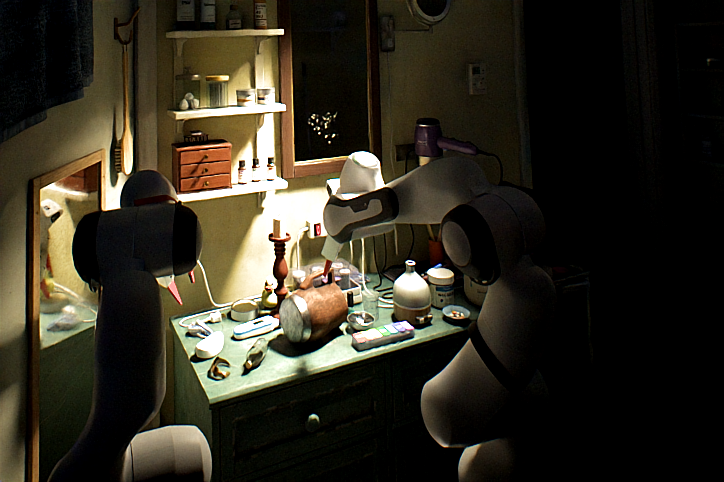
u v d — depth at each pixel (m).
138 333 0.840
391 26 2.125
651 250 2.736
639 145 2.781
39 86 1.189
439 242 2.069
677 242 2.755
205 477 0.879
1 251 1.101
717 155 2.768
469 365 0.999
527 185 2.375
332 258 1.442
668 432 2.427
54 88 1.276
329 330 1.589
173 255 0.923
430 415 1.004
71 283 1.347
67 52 1.282
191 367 1.498
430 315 1.666
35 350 1.181
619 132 3.598
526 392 1.028
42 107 1.194
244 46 1.934
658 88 2.750
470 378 0.990
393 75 2.166
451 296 1.765
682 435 2.407
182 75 1.738
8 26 1.130
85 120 1.454
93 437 0.837
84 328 1.403
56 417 1.265
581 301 3.182
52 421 1.248
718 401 2.620
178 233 0.933
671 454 2.301
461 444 0.988
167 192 1.045
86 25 1.420
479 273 0.928
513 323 0.922
